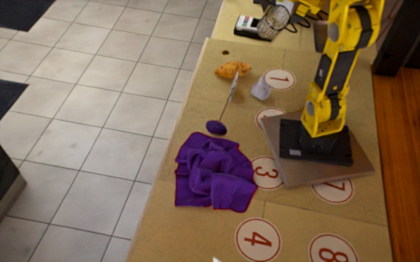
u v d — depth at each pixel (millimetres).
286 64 1178
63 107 2382
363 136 991
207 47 1229
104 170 2076
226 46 1234
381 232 817
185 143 963
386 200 870
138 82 2550
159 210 838
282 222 825
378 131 1005
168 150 948
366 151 959
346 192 878
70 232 1840
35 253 1774
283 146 928
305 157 907
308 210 846
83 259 1756
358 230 818
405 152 959
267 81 1125
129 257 768
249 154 945
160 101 2436
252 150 953
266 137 973
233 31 1363
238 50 1221
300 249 787
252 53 1212
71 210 1916
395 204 862
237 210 840
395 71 1126
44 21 2969
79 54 2726
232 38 1363
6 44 2770
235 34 1371
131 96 2460
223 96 1081
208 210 840
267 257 773
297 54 1211
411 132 1002
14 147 2170
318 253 782
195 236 800
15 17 2984
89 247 1792
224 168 884
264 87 1046
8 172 1847
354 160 916
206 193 850
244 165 905
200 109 1045
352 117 1034
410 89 1108
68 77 2564
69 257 1762
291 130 963
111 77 2576
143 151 2166
